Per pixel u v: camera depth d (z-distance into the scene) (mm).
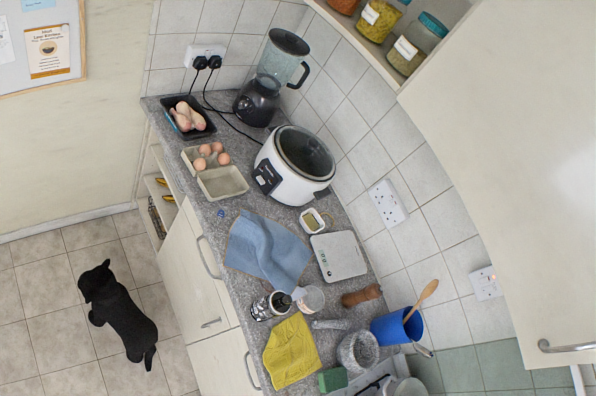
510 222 263
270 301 737
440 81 303
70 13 681
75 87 964
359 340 775
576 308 173
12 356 1703
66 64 851
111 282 1392
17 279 1825
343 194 939
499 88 211
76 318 1762
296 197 874
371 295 722
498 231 289
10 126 1055
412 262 717
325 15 483
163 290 1806
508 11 147
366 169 800
